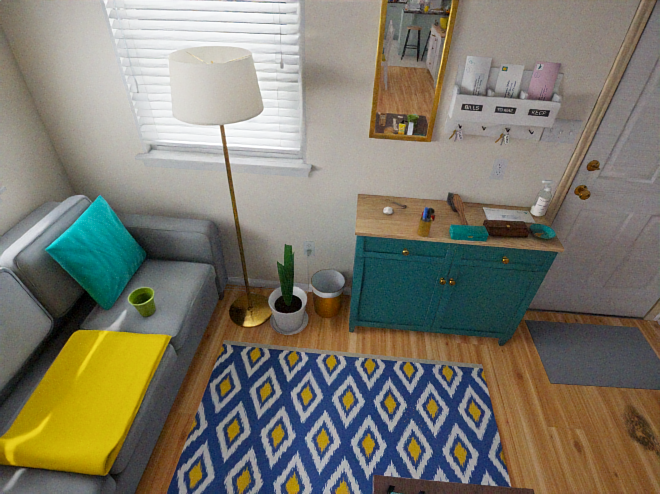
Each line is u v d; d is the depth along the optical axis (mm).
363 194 1995
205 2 1506
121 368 1525
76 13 1559
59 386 1447
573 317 2416
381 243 1787
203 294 1959
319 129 1804
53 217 1677
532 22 1438
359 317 2144
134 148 1958
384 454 1716
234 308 2365
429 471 1663
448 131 1740
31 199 1877
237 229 1952
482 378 2043
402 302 2033
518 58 1526
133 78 1724
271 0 1457
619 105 1600
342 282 2319
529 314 2426
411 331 2290
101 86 1758
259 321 2293
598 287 2282
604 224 1994
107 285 1764
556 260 2187
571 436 1803
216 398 1903
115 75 1719
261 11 1484
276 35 1568
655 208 1900
